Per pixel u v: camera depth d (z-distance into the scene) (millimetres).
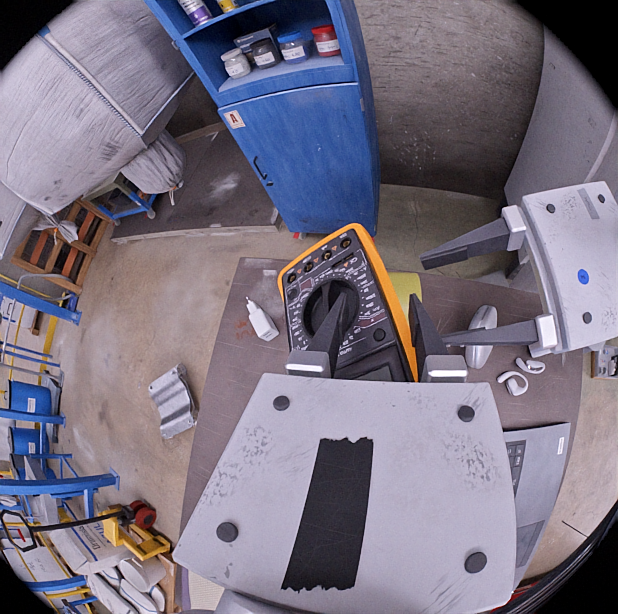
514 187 881
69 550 643
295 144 794
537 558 457
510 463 257
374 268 179
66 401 1971
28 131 360
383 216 1420
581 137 266
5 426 1506
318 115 648
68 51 212
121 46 370
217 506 57
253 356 471
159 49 533
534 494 216
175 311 1706
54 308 1908
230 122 725
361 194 981
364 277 170
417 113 901
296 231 1409
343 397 85
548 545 463
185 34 373
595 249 64
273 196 1135
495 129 768
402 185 1442
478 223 1215
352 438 71
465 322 369
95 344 1975
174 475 1347
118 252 2256
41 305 1746
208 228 1747
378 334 147
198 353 1540
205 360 1509
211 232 1802
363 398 83
